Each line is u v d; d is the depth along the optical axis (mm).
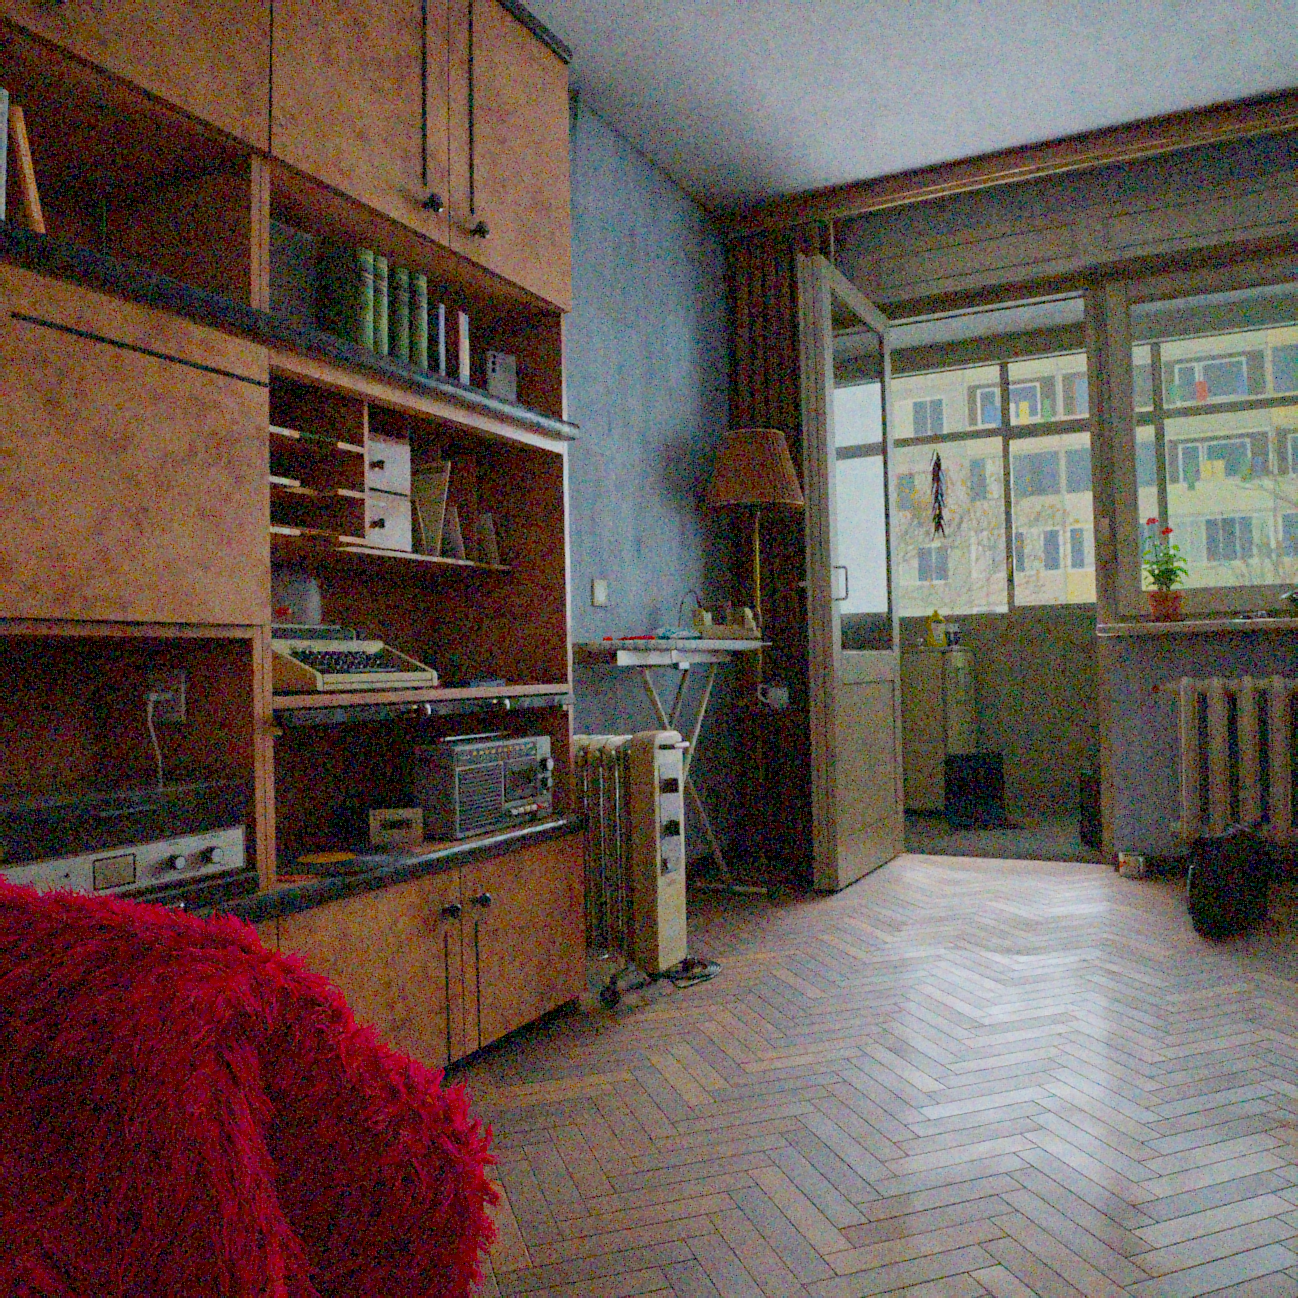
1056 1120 1754
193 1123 656
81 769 1736
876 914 3264
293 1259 744
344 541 1840
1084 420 5547
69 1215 626
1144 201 3762
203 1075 671
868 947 2886
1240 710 3482
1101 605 3960
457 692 2037
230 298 1628
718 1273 1334
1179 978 2506
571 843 2349
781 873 3823
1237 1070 1929
